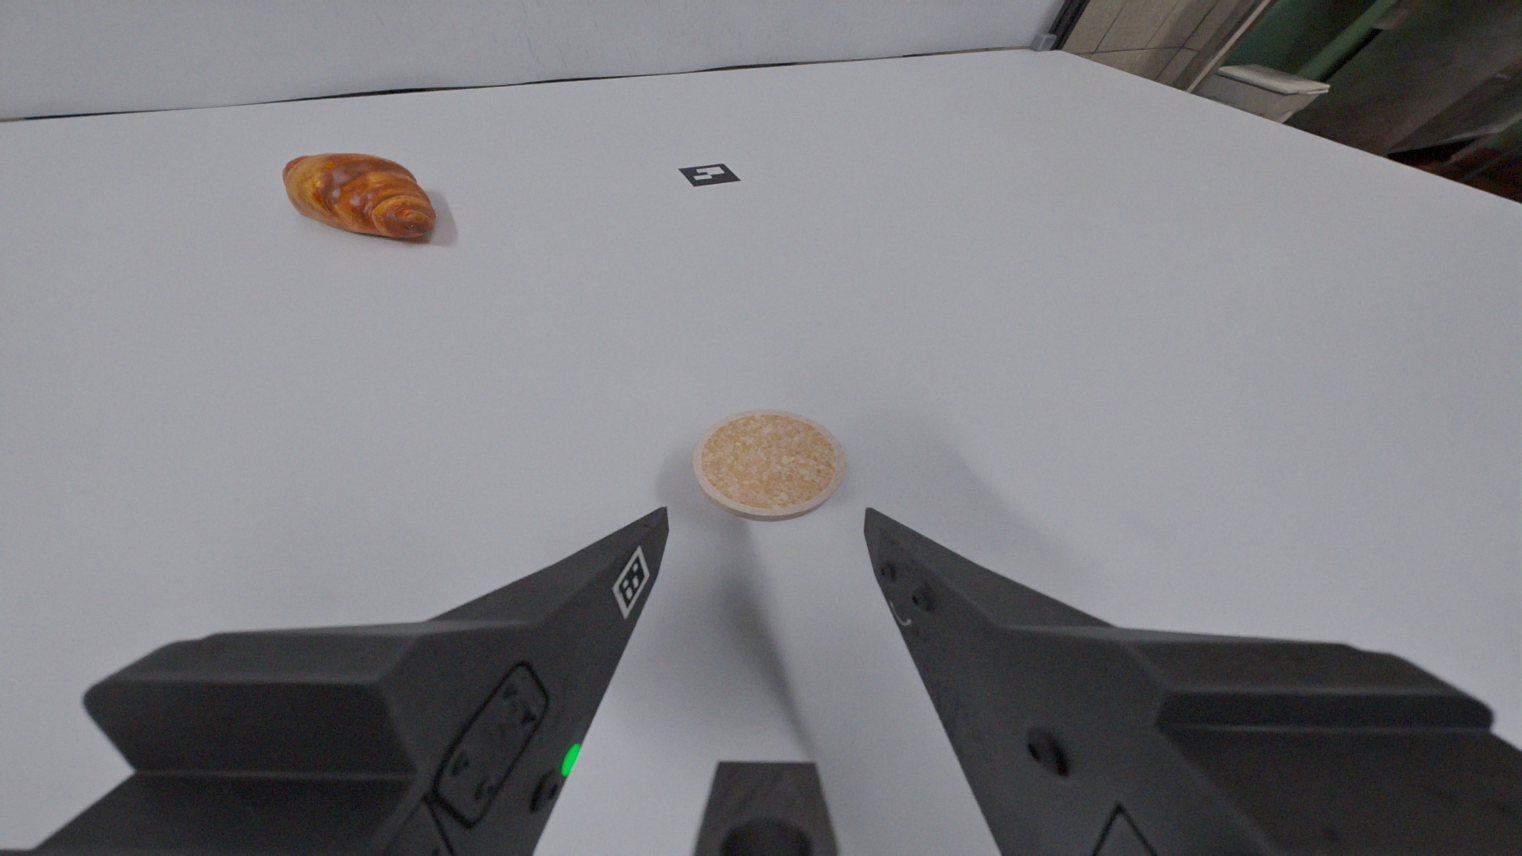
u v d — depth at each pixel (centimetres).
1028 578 15.7
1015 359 22.5
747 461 14.9
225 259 24.7
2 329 20.8
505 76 42.1
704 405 19.8
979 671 6.9
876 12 48.6
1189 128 43.2
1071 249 29.0
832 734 12.7
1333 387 22.2
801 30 48.1
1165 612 15.2
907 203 31.8
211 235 26.0
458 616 6.6
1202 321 25.0
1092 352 23.0
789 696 13.2
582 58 43.3
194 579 14.5
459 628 5.3
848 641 14.2
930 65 52.1
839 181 33.4
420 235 25.6
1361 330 25.1
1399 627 15.2
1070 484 18.1
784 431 15.7
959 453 18.8
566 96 41.5
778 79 46.9
